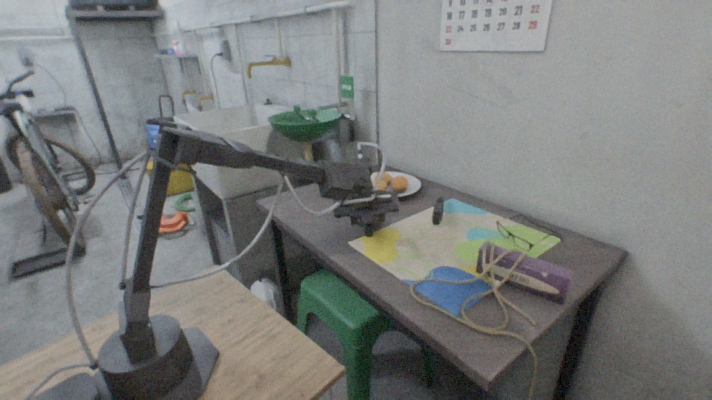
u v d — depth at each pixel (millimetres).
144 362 549
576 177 826
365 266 765
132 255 2233
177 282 603
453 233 874
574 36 751
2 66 3274
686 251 701
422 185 1161
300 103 1747
